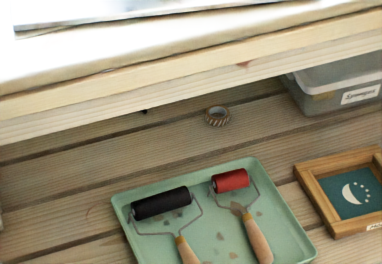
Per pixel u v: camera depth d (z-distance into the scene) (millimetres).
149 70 878
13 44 865
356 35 1023
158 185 1499
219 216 1466
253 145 1600
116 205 1474
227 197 1498
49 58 849
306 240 1415
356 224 1436
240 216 1466
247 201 1492
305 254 1408
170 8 899
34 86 840
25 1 902
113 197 1472
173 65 886
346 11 938
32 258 1416
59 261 1395
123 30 885
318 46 1010
